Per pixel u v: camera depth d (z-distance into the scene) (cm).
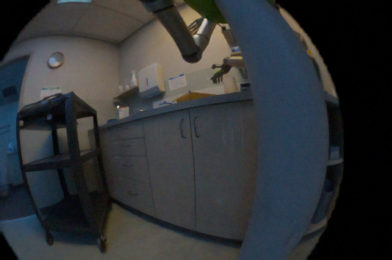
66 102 60.7
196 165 70.2
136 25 140.8
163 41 131.4
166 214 90.2
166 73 138.0
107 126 119.2
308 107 7.0
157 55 140.8
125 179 115.2
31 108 52.1
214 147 62.5
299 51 5.1
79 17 82.3
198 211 73.0
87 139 157.4
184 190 77.4
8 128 153.4
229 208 60.5
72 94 61.6
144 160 95.1
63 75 122.0
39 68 90.0
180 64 125.2
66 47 113.7
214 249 64.3
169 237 84.8
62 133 130.0
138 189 105.5
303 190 8.2
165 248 73.4
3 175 129.6
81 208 96.0
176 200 82.4
